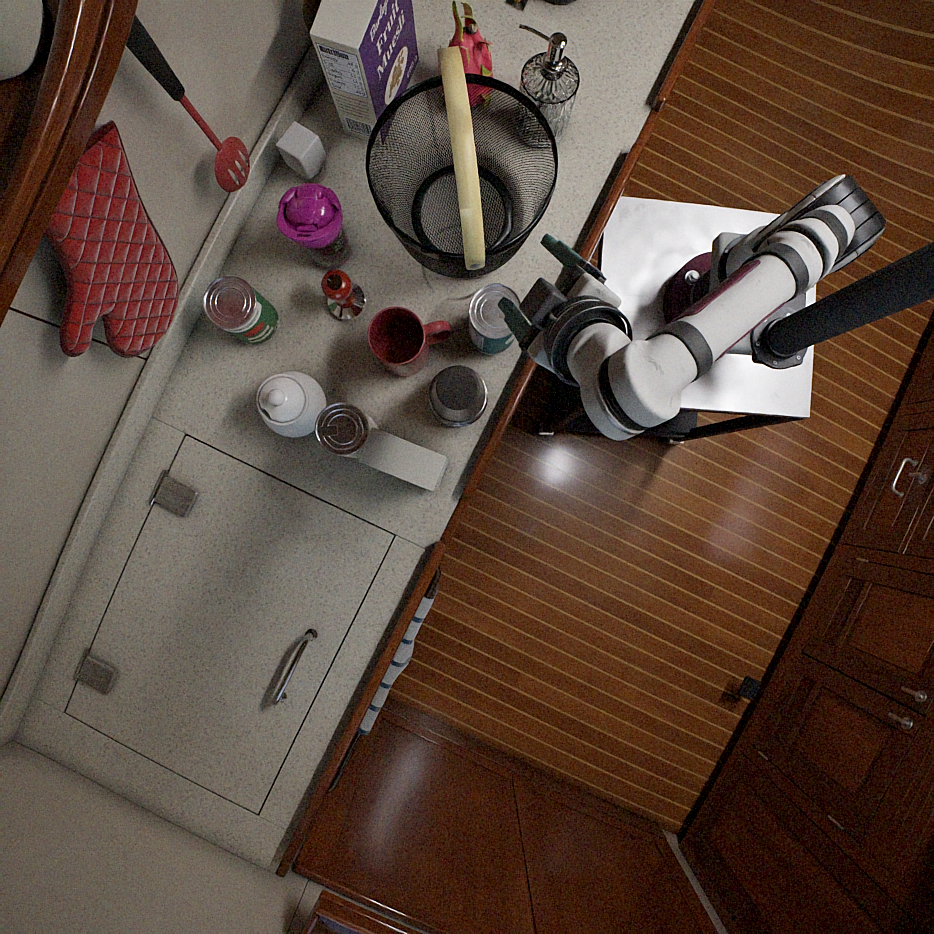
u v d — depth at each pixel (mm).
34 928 721
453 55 665
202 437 938
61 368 710
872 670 1380
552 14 920
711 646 1850
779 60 1804
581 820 1663
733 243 889
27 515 770
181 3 626
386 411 936
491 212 929
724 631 1849
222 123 773
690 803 1862
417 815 1320
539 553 1844
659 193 1816
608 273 1075
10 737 940
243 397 936
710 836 1660
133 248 652
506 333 830
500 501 1840
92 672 936
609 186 927
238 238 930
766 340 875
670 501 1839
